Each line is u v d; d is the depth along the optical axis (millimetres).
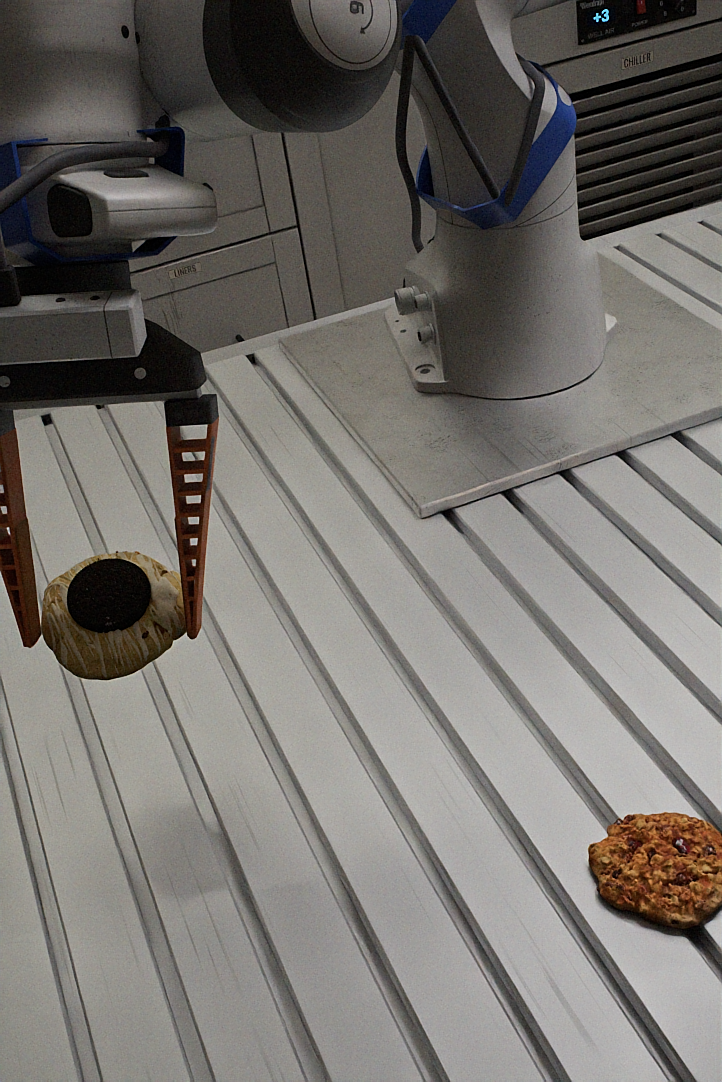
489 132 929
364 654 826
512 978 618
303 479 1005
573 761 728
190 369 648
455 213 983
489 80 899
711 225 1298
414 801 718
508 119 922
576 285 1026
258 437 1067
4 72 594
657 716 747
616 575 858
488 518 930
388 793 742
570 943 630
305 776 745
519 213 959
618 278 1196
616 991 619
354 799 725
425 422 1030
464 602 855
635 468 974
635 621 824
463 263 1005
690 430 990
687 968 610
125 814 740
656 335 1098
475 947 649
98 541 993
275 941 653
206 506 677
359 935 664
